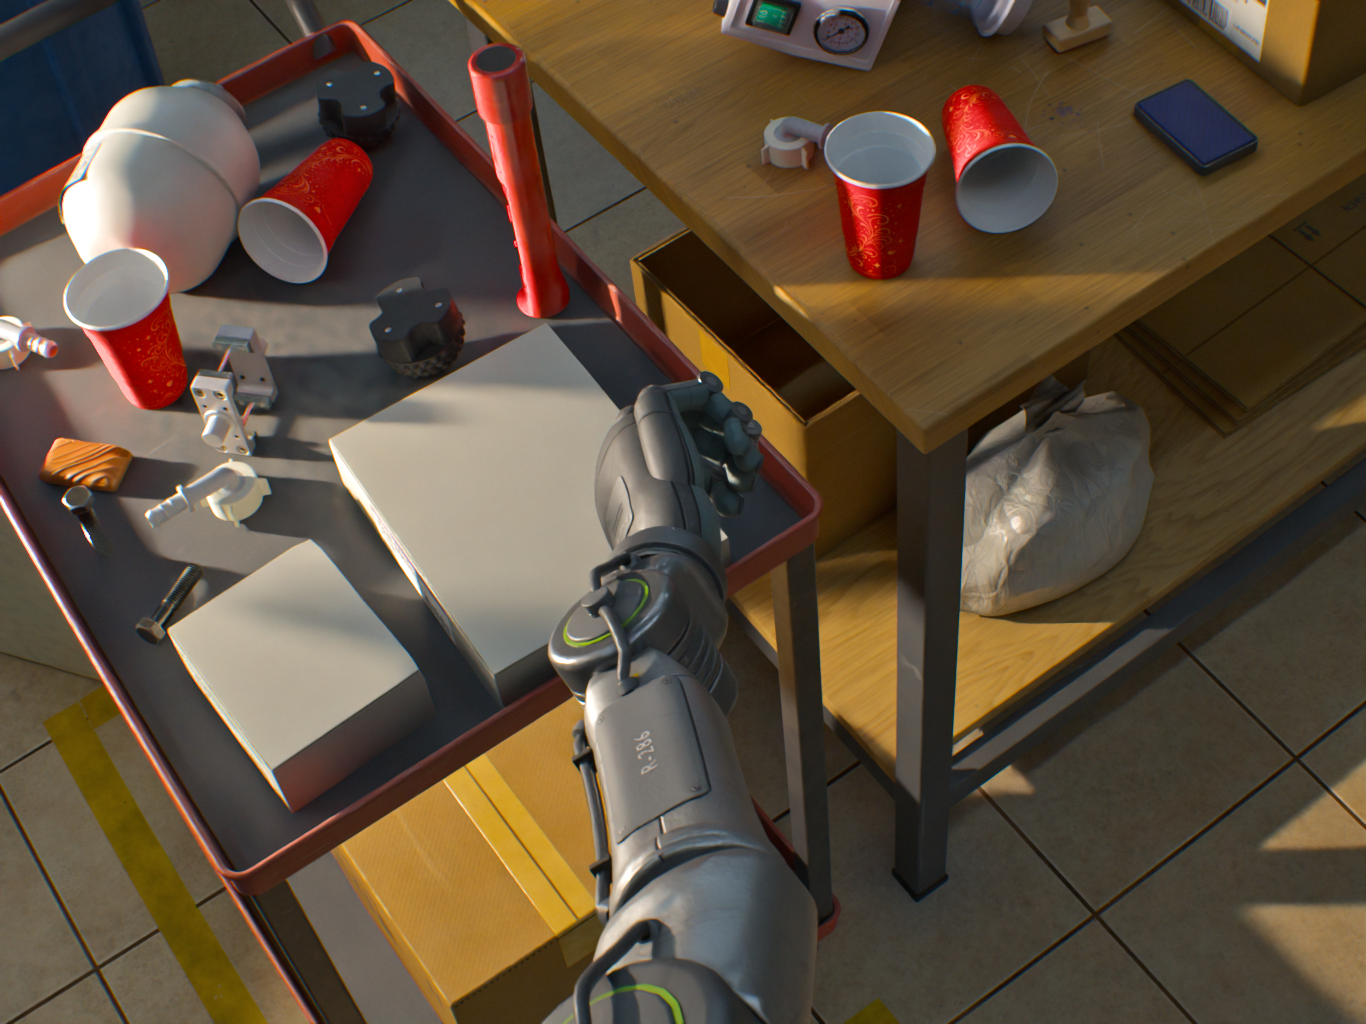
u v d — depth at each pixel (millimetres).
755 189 1525
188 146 1455
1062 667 1986
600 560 1283
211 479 1368
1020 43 1607
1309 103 1540
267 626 1267
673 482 1046
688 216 1533
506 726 1258
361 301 1513
